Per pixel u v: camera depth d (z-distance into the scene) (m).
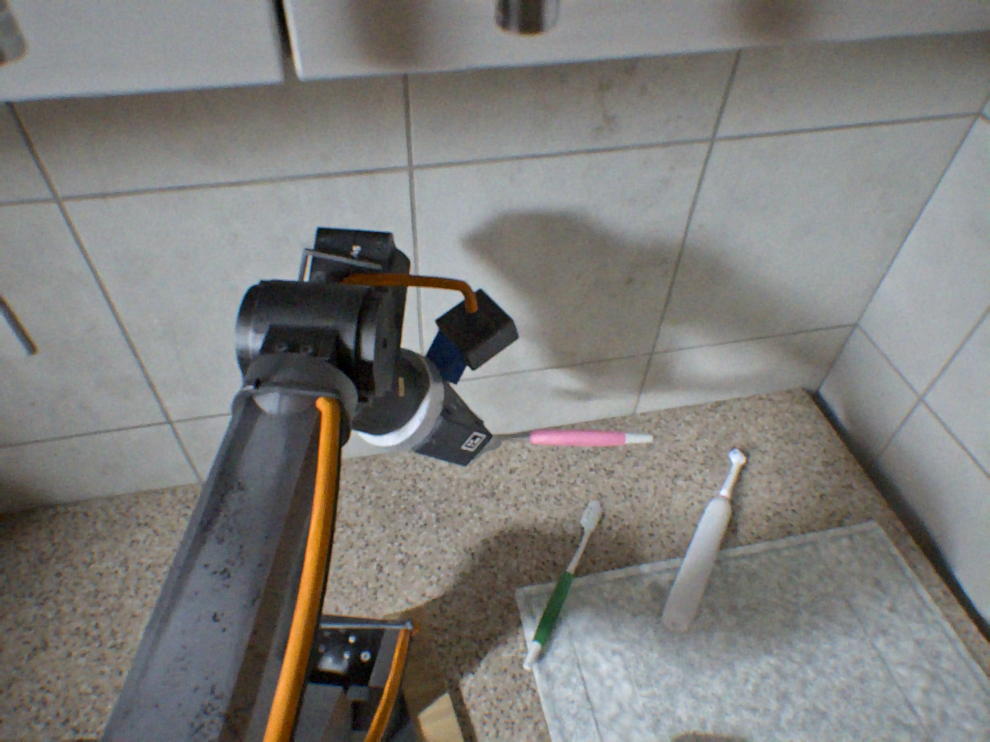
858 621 0.644
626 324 0.702
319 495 0.270
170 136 0.467
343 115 0.482
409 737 0.558
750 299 0.715
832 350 0.812
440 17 0.162
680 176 0.581
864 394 0.788
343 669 0.454
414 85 0.477
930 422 0.700
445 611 0.646
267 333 0.331
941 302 0.666
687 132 0.551
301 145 0.491
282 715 0.220
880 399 0.764
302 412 0.309
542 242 0.601
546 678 0.602
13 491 0.691
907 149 0.613
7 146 0.451
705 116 0.544
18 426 0.629
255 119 0.471
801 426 0.809
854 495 0.744
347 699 0.424
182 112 0.458
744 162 0.585
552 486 0.744
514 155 0.533
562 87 0.501
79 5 0.145
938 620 0.647
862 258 0.705
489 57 0.171
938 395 0.686
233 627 0.247
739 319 0.734
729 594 0.659
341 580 0.665
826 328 0.778
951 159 0.632
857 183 0.629
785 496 0.742
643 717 0.582
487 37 0.168
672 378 0.786
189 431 0.681
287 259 0.559
